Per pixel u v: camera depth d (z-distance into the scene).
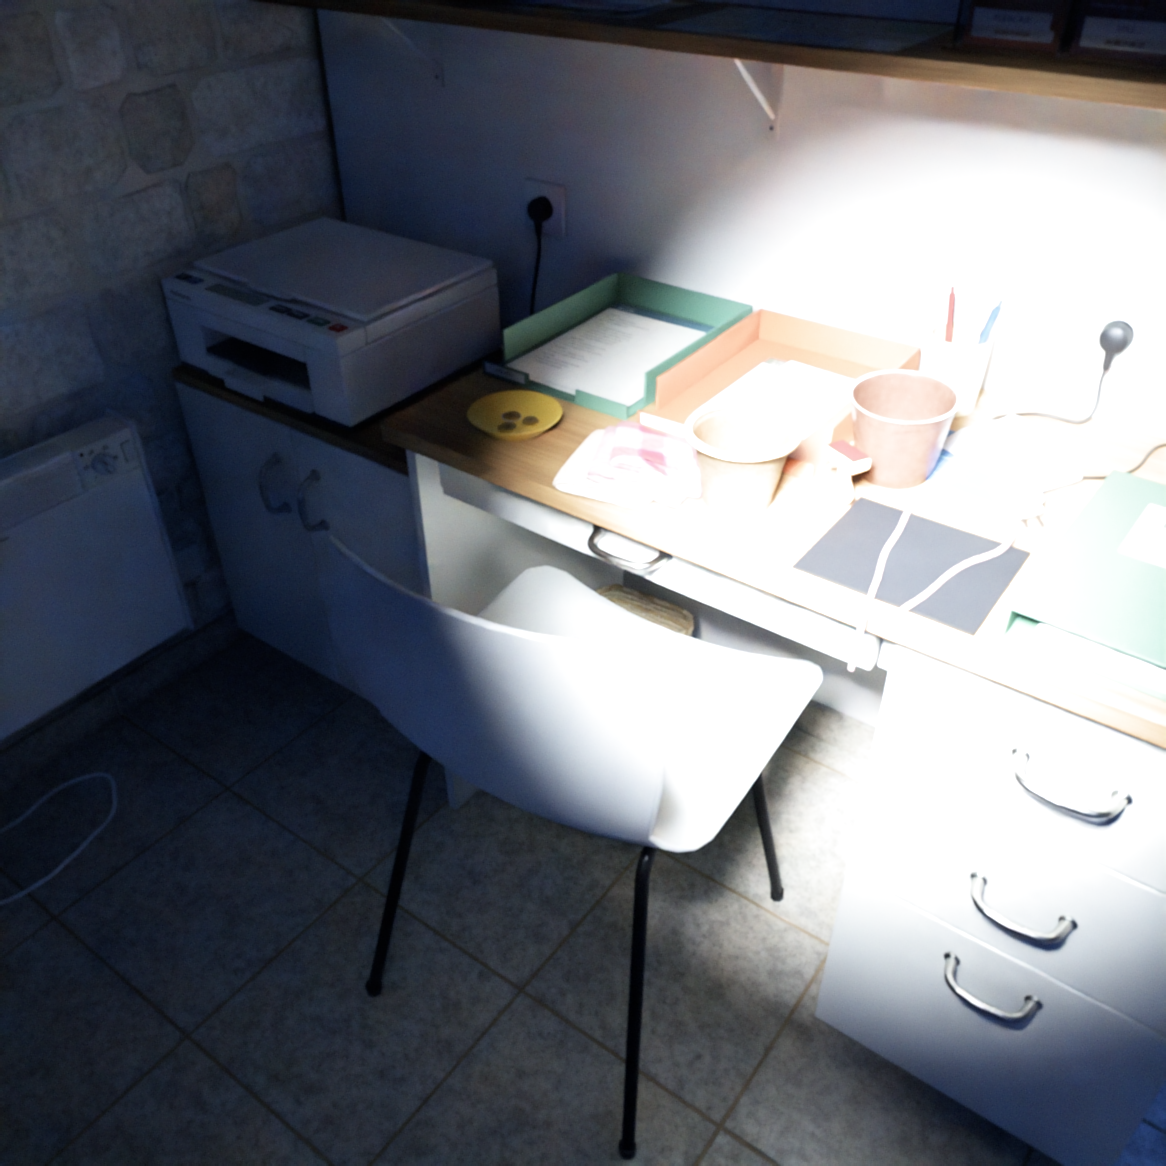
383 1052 1.467
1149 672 0.937
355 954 1.594
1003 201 1.315
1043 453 1.279
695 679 1.403
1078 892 1.092
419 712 1.138
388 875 1.711
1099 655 0.960
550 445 1.317
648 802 1.038
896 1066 1.443
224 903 1.671
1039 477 1.219
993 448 1.276
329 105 1.964
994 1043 1.282
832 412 1.368
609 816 1.084
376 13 1.478
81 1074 1.446
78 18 1.529
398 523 1.630
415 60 1.762
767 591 1.175
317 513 1.758
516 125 1.702
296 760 1.920
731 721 1.326
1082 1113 1.249
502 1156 1.352
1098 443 1.306
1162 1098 1.404
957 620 1.020
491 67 1.677
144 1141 1.373
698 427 1.181
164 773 1.898
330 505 1.722
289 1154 1.357
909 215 1.393
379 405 1.643
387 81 1.820
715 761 1.272
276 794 1.855
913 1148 1.355
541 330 1.554
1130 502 1.126
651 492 1.193
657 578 1.271
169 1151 1.362
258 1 1.603
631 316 1.628
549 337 1.576
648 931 1.621
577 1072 1.441
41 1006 1.530
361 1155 1.355
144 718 2.014
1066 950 1.140
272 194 1.900
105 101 1.609
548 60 1.608
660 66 1.503
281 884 1.699
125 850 1.758
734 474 1.133
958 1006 1.289
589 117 1.614
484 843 1.762
